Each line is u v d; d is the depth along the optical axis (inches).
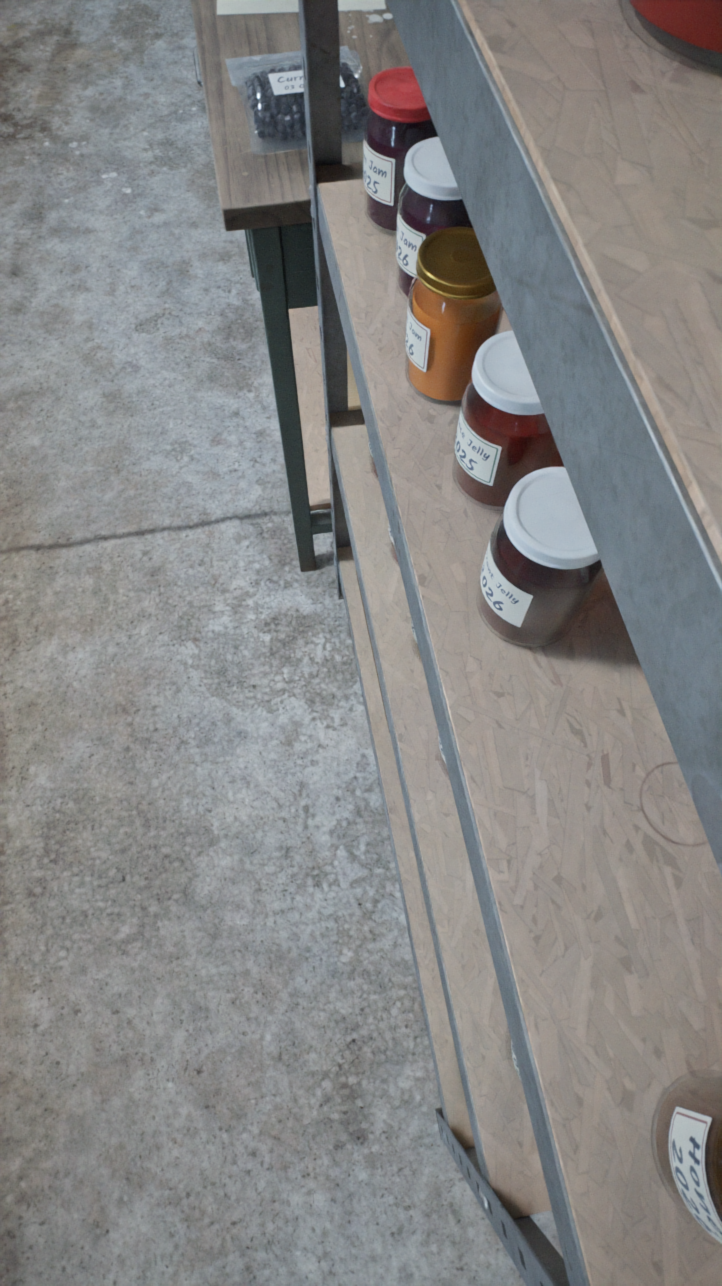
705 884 17.74
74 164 85.77
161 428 67.97
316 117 28.77
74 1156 43.00
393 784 47.61
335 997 46.95
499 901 17.49
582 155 8.42
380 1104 44.38
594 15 9.84
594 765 19.03
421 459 23.49
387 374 25.14
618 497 7.56
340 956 48.04
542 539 16.75
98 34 98.71
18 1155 42.99
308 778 53.34
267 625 58.91
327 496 56.06
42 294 75.81
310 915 49.14
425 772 33.44
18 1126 43.62
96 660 57.31
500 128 9.15
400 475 23.19
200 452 66.76
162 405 69.24
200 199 83.18
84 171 85.20
